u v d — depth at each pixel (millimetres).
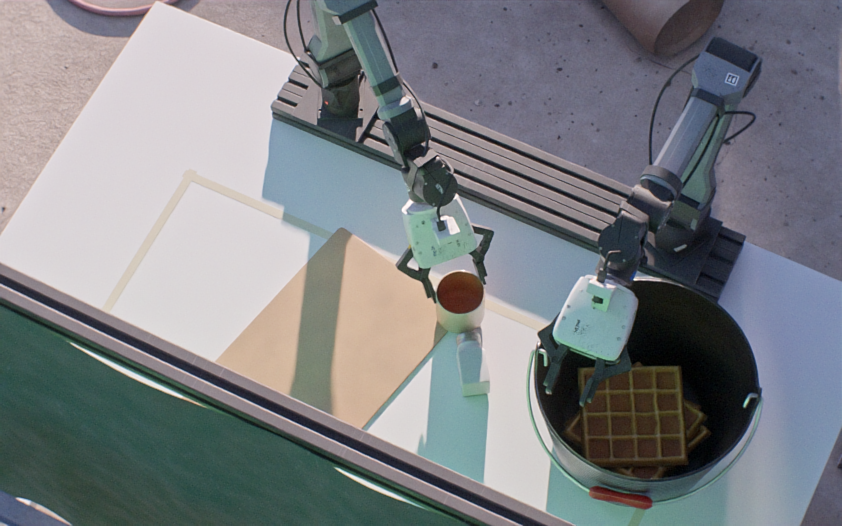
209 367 1990
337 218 3078
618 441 2799
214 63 3225
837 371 2932
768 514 2824
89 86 4249
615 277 2572
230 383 1982
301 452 1959
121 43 4302
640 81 4224
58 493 2665
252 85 3202
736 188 4091
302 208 3088
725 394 2820
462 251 2891
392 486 1950
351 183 3108
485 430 2899
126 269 3041
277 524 2253
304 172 3119
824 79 4220
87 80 4256
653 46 4141
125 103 3191
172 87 3204
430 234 2864
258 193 3103
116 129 3167
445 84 4227
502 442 2890
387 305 2999
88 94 4238
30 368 2188
